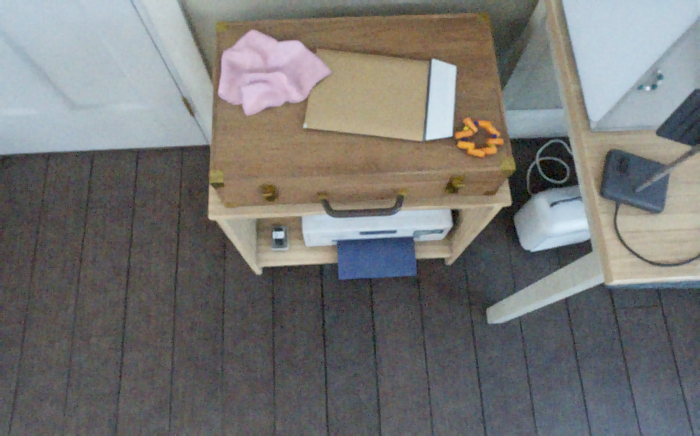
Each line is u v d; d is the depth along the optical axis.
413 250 1.408
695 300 1.513
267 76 0.906
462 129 0.901
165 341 1.453
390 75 0.917
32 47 1.157
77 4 1.037
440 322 1.481
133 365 1.431
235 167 0.872
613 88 0.763
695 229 0.786
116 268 1.516
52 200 1.580
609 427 1.399
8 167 1.612
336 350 1.453
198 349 1.448
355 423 1.393
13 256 1.523
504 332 1.475
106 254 1.529
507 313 1.304
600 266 0.833
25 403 1.395
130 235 1.549
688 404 1.421
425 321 1.482
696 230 0.786
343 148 0.886
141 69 1.239
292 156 0.880
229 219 1.074
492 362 1.448
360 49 0.950
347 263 1.394
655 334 1.479
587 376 1.440
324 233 1.314
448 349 1.458
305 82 0.919
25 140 1.540
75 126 1.479
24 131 1.489
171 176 1.611
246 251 1.265
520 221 1.497
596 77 0.810
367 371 1.436
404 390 1.422
